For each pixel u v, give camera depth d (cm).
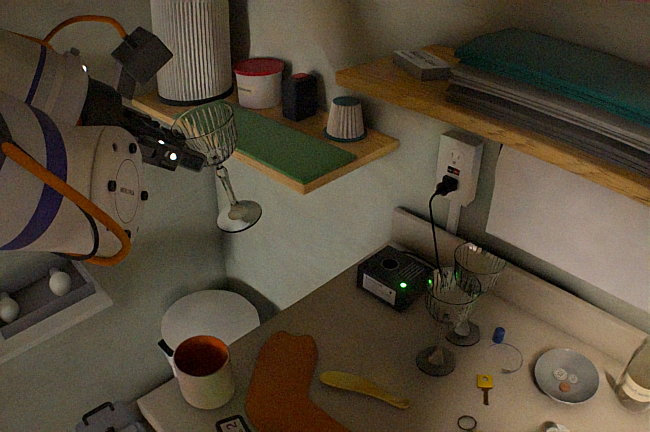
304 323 85.9
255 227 148.3
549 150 51.1
